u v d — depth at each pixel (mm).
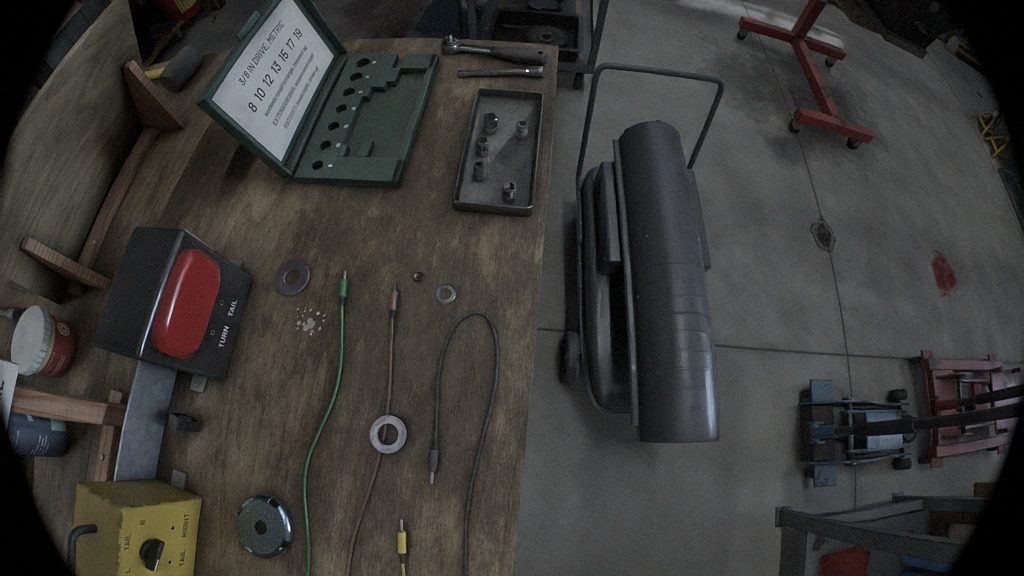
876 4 1083
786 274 1441
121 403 409
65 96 335
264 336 461
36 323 379
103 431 390
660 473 1181
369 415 431
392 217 524
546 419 1245
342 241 510
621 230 1060
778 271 1445
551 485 1170
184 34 2079
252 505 377
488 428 429
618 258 1052
